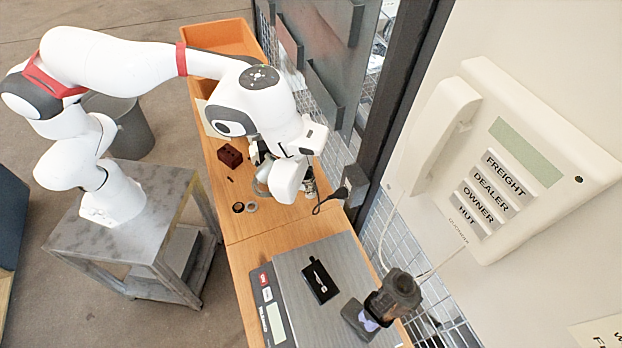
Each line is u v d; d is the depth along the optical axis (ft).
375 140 2.354
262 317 2.496
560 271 1.194
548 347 1.341
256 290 2.625
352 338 2.331
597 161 0.903
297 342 2.295
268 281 2.627
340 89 2.749
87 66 1.772
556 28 0.986
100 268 4.186
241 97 1.707
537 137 1.004
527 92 1.097
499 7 1.144
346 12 2.122
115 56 1.792
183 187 3.944
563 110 1.031
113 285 4.518
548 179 1.005
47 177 2.584
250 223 3.091
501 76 1.151
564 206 0.984
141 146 6.870
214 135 3.769
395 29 1.837
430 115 1.270
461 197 1.408
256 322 2.533
